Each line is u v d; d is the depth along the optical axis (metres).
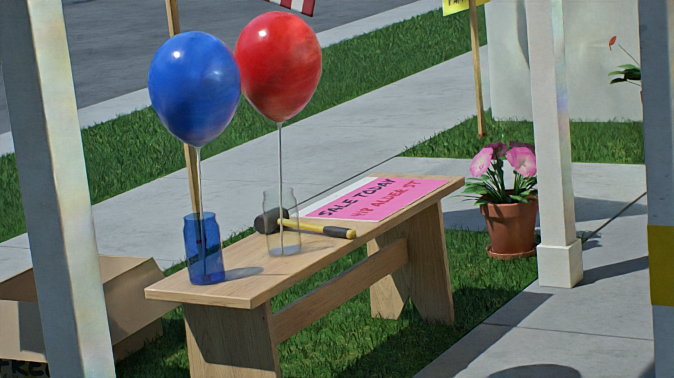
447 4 6.800
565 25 7.095
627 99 7.039
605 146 6.577
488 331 4.378
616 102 7.071
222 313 3.664
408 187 4.363
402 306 4.537
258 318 3.607
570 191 4.683
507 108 7.364
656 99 1.456
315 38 3.465
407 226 4.450
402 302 4.533
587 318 4.403
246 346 3.651
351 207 4.198
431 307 4.482
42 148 2.564
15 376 4.362
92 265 2.668
